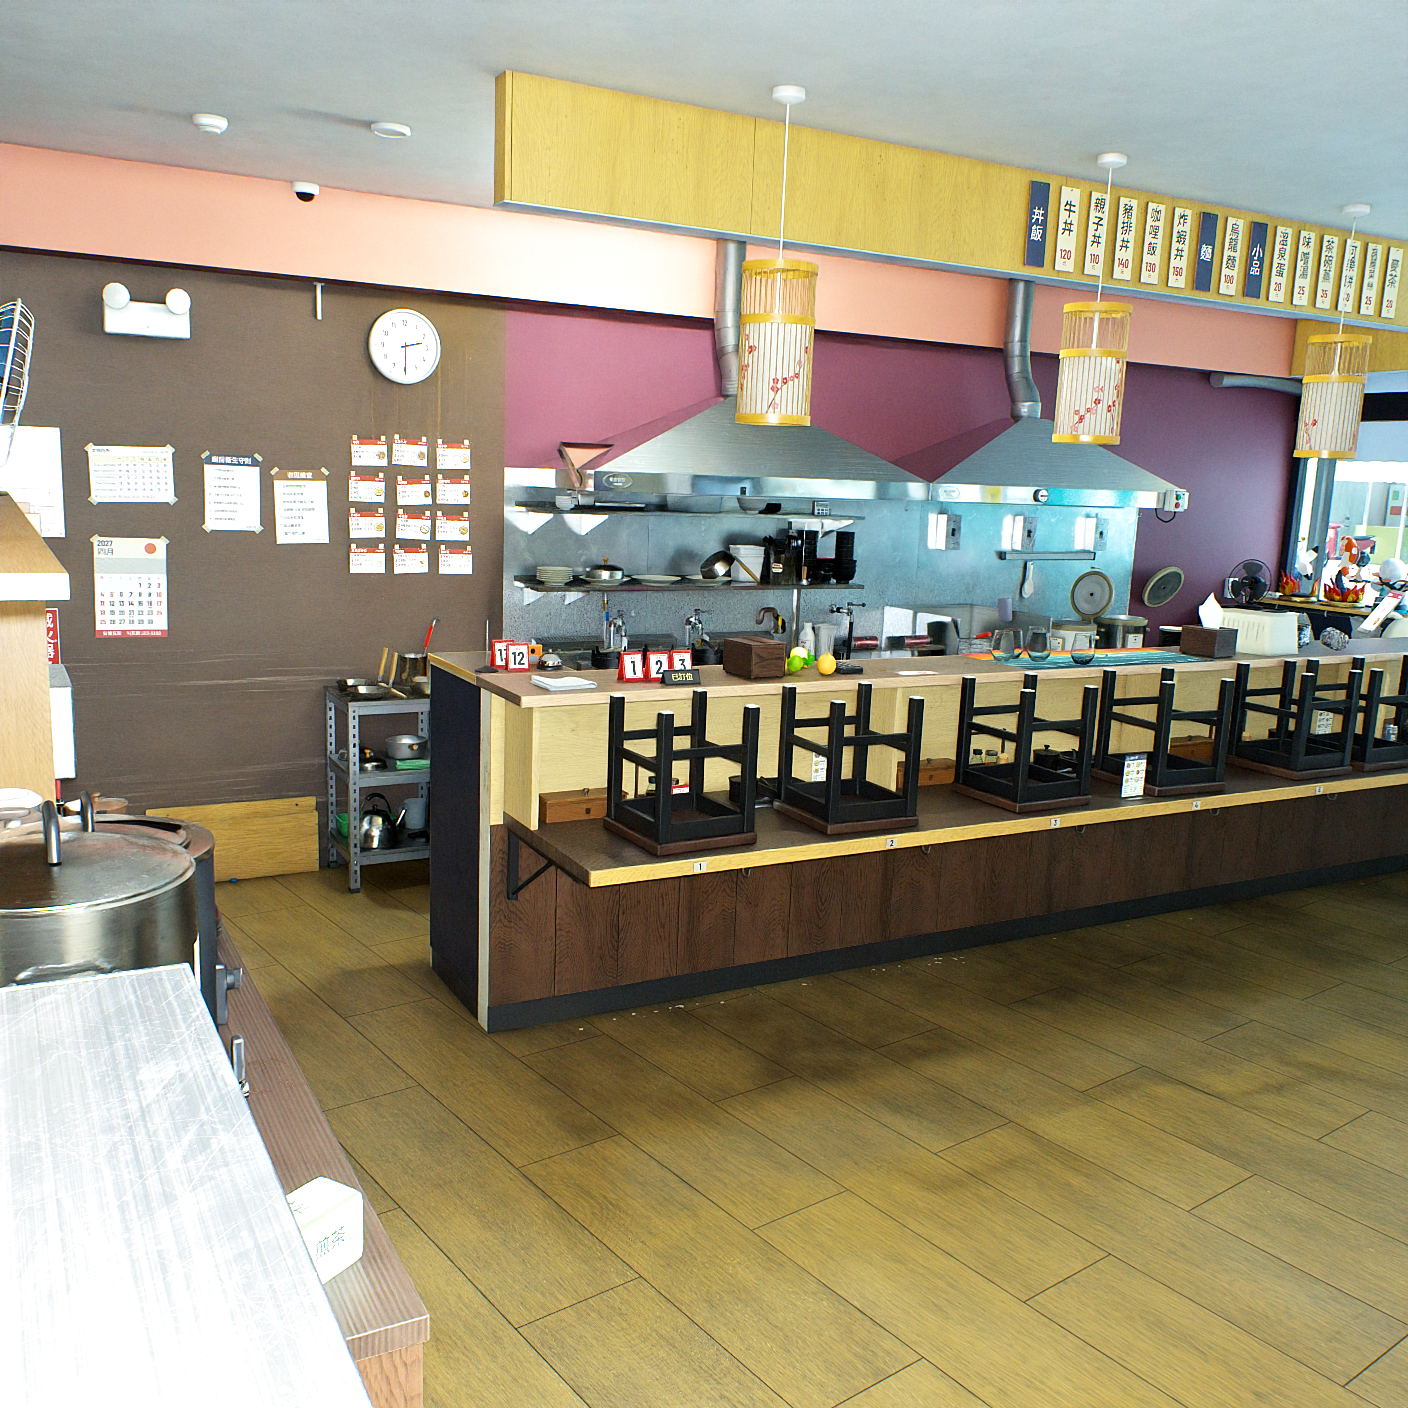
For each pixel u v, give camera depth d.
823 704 4.498
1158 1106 3.814
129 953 1.264
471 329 5.605
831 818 3.868
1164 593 7.814
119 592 5.133
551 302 5.594
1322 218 4.905
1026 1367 2.666
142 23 3.199
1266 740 5.189
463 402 5.647
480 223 5.374
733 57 3.277
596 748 4.112
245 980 2.184
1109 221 4.527
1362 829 6.099
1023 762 4.191
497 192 3.561
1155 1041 4.261
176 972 0.810
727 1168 3.380
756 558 6.324
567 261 5.579
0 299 4.764
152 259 4.825
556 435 5.876
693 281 5.874
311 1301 0.501
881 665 4.572
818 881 4.628
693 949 4.427
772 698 4.393
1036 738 5.004
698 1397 2.541
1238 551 8.147
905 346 6.682
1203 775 4.611
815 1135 3.567
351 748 5.269
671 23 3.045
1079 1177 3.405
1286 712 4.888
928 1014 4.402
